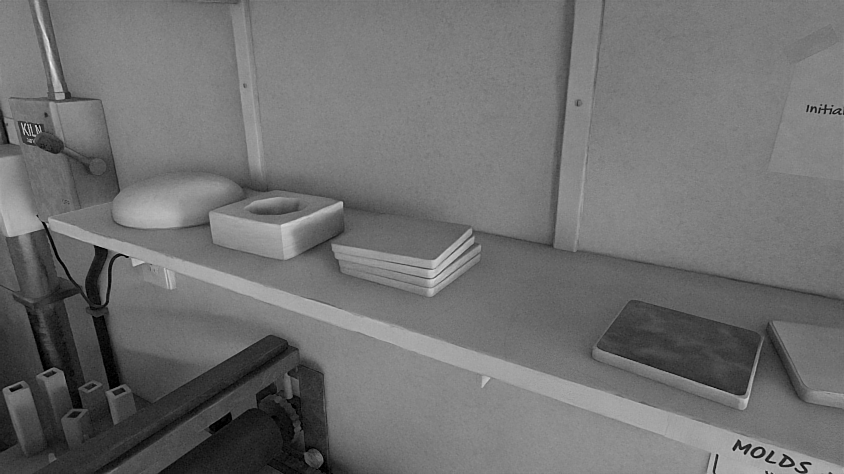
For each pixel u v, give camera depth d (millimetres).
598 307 463
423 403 799
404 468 866
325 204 622
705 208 517
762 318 443
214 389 751
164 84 898
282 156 801
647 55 504
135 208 657
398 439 852
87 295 1228
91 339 1356
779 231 490
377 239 521
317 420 898
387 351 806
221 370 786
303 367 876
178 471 745
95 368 1397
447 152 649
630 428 630
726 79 477
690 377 349
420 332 424
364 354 835
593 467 673
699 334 401
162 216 654
